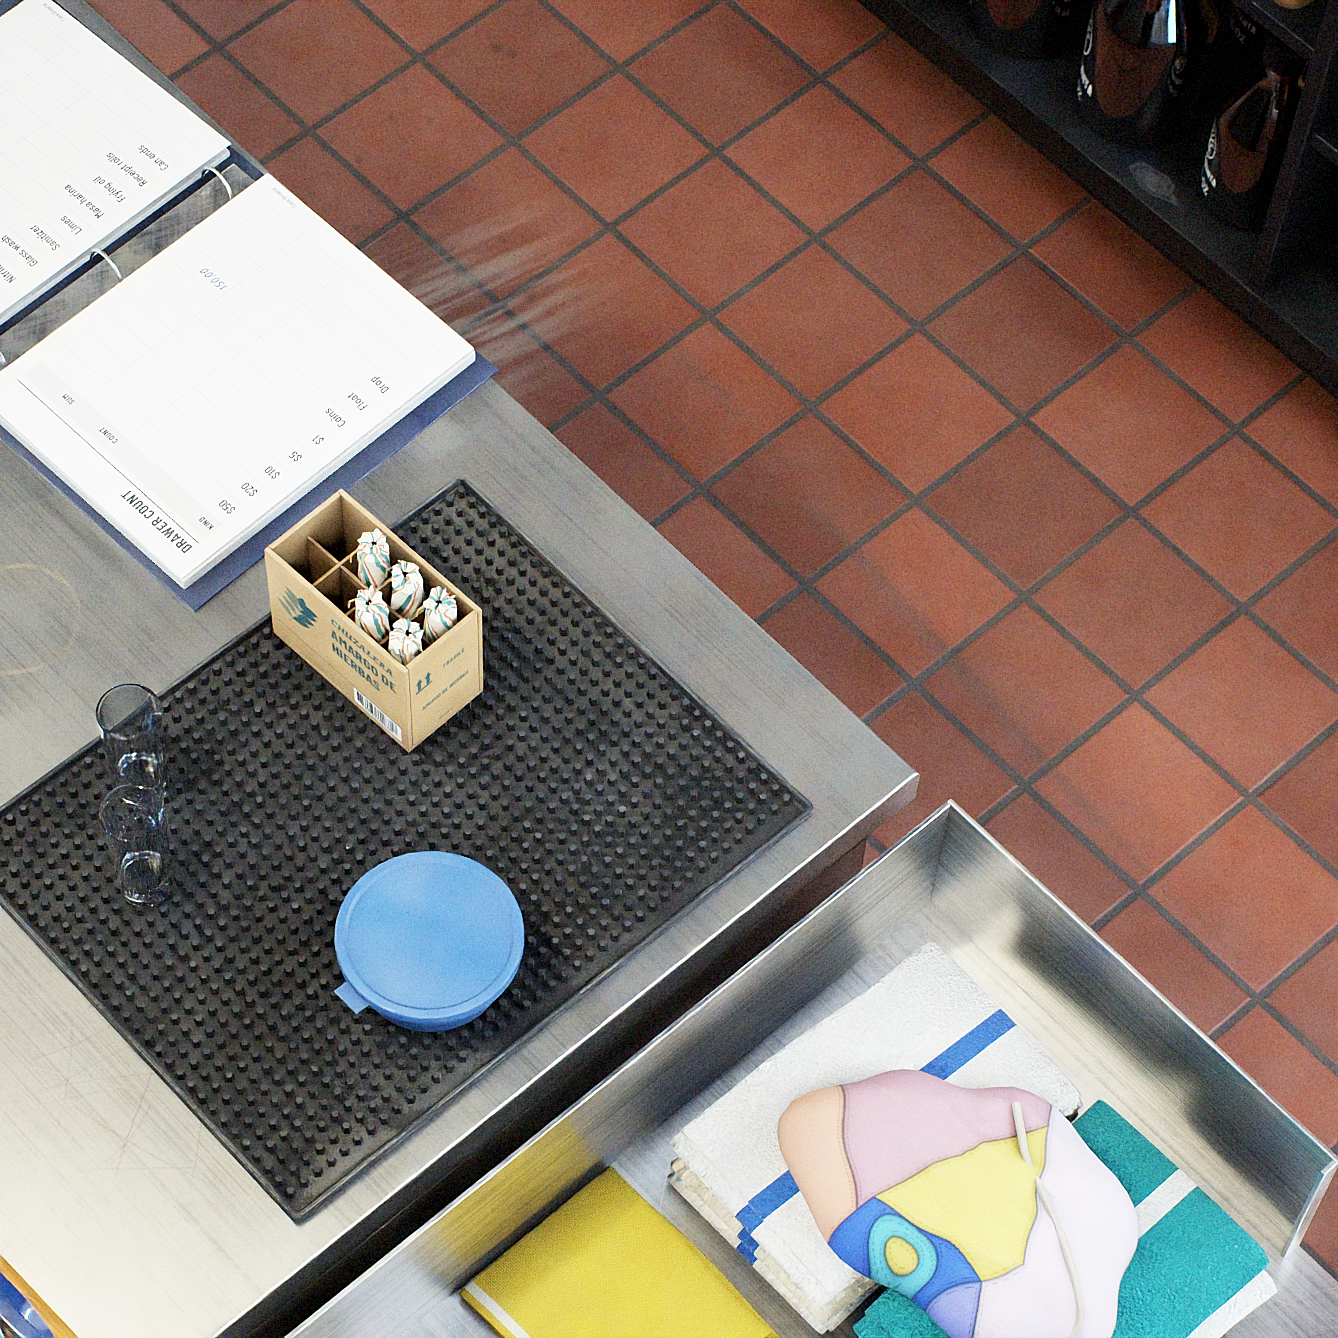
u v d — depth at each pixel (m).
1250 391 3.739
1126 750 3.533
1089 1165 2.358
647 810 2.444
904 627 3.596
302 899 2.415
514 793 2.449
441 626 2.394
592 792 2.458
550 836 2.441
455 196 3.844
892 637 3.591
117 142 2.699
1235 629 3.601
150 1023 2.370
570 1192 2.473
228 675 2.497
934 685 3.565
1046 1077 2.456
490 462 2.588
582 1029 2.376
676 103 3.908
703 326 3.768
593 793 2.457
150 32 3.944
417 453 2.591
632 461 3.686
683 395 3.726
